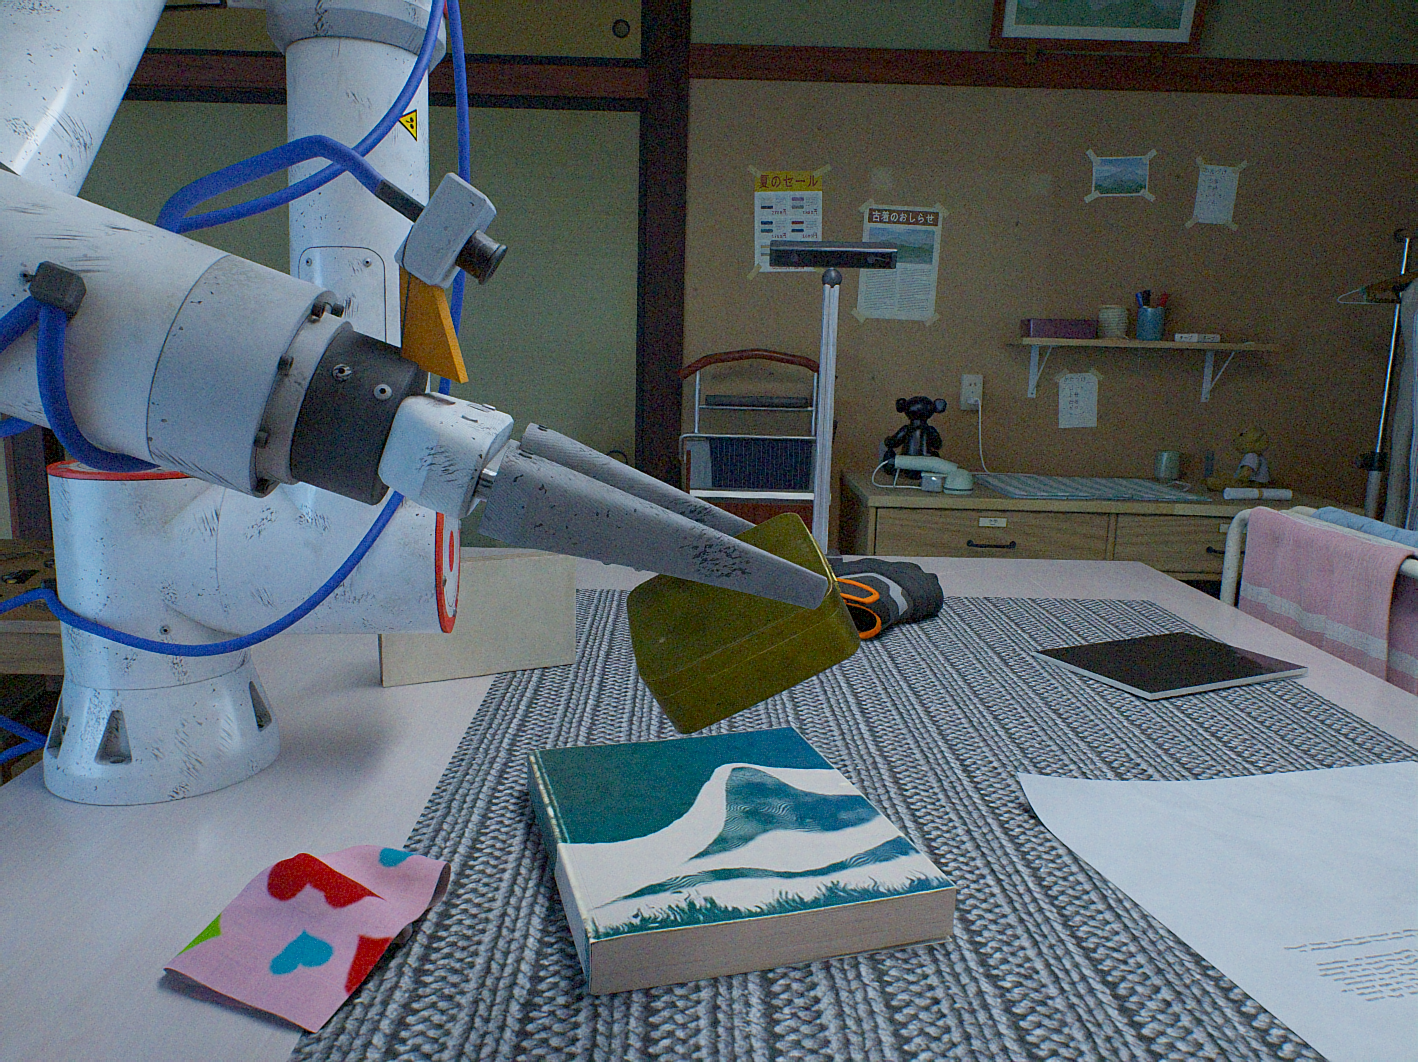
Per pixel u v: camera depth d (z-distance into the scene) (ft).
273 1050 1.487
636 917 1.669
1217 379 9.354
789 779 2.205
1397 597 3.727
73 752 2.239
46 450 9.646
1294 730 2.855
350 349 1.195
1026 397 9.566
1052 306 9.423
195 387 1.115
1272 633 3.851
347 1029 1.531
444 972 1.674
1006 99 9.115
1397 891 2.005
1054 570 4.839
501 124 9.183
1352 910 1.932
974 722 2.849
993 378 9.535
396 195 1.188
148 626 2.227
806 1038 1.539
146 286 1.112
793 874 1.819
